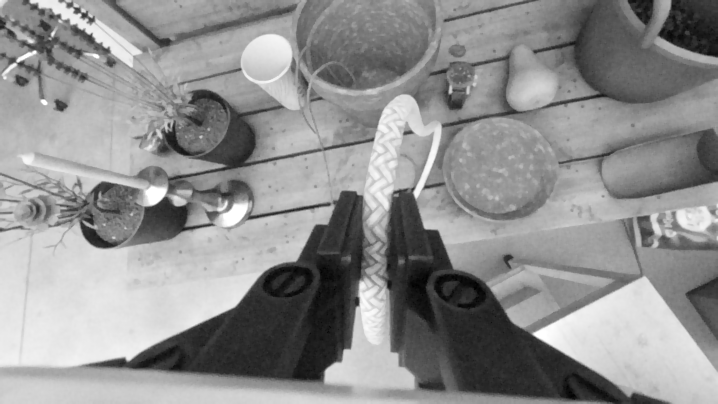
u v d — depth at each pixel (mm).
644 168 402
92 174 269
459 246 1235
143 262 492
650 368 489
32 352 1440
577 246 1168
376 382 1183
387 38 427
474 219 425
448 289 51
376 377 1187
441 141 454
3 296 1527
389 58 460
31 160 225
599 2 380
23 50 1855
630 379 490
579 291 1137
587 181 412
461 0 497
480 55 472
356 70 476
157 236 442
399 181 452
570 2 466
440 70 479
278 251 460
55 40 247
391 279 77
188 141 420
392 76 479
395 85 303
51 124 1702
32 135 1708
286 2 537
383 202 85
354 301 74
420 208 440
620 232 1155
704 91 411
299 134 493
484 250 1218
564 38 456
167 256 487
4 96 1802
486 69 466
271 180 485
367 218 85
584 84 438
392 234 82
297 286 51
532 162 421
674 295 1088
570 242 1175
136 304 1406
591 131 424
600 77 407
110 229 411
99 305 1434
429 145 456
